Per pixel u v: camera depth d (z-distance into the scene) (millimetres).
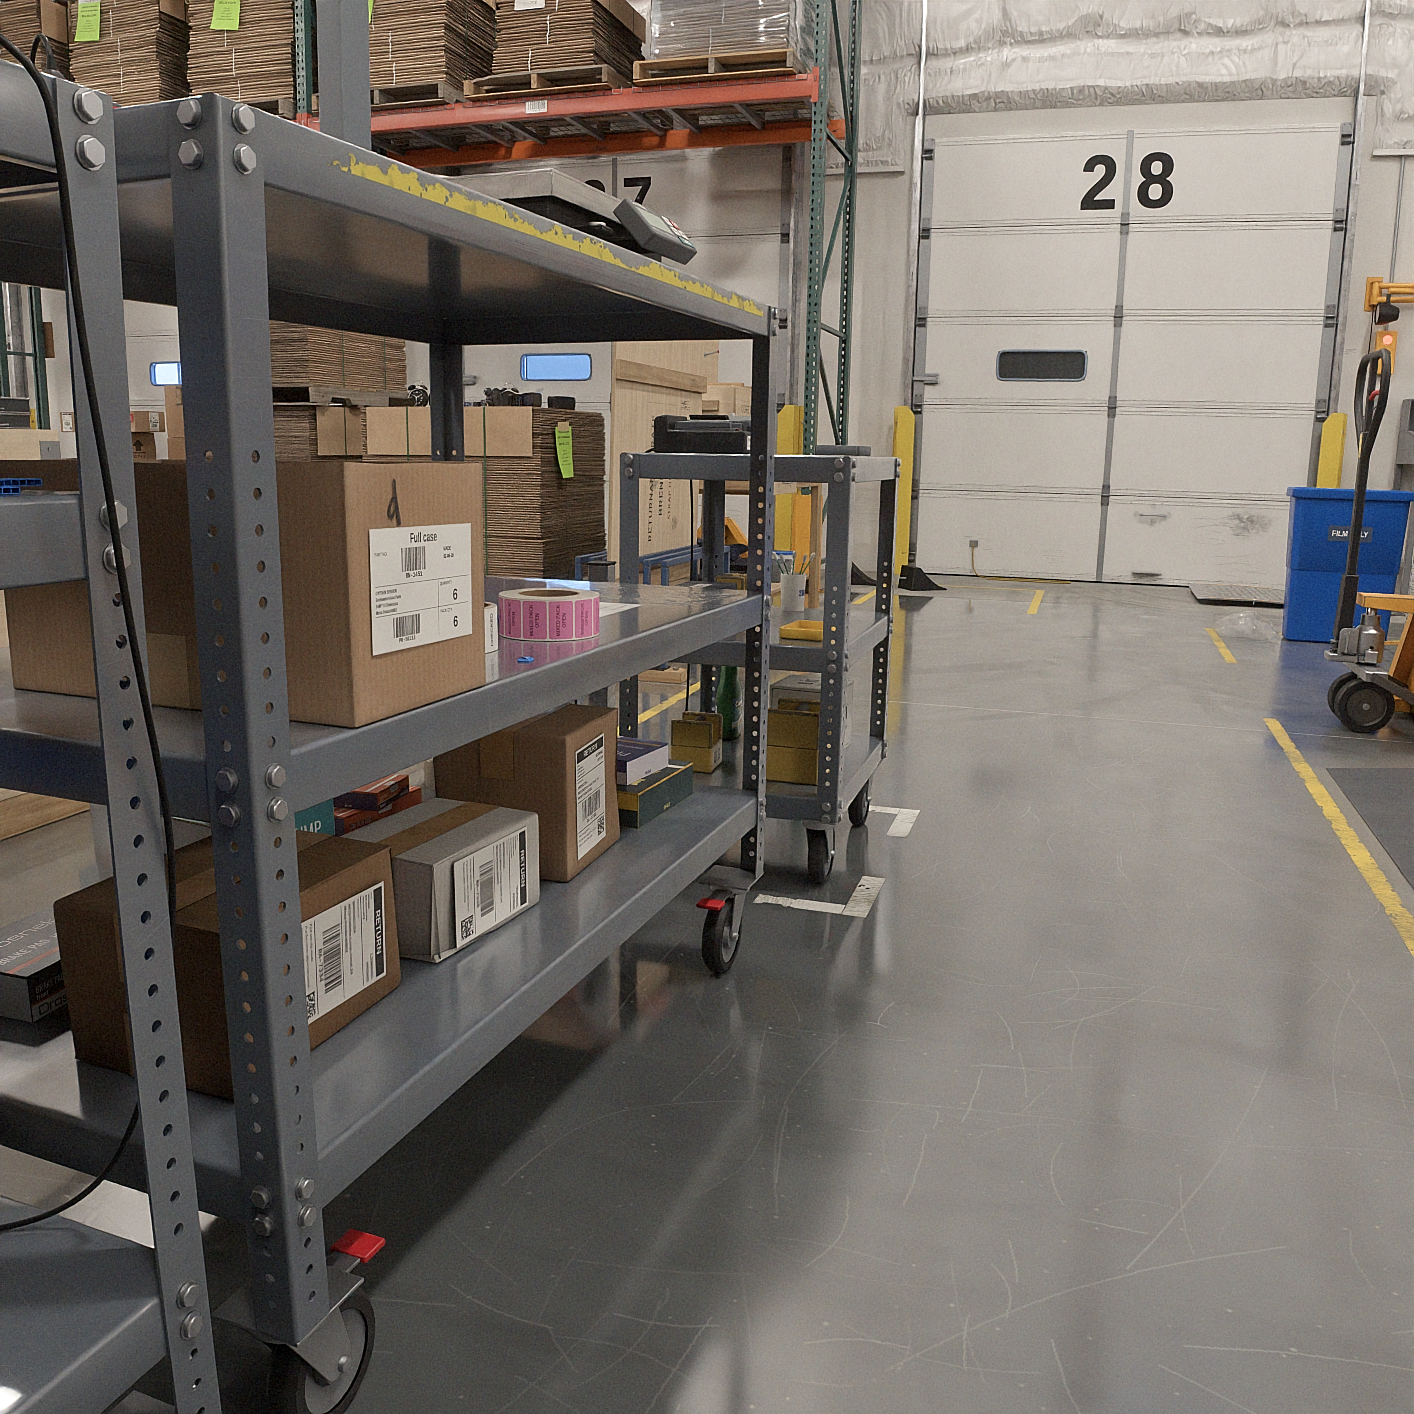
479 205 1051
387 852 1229
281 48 8097
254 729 839
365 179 900
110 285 679
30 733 923
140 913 745
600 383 9349
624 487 2336
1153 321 8048
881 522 2769
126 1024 1052
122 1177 981
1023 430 8449
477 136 9248
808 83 7036
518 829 1443
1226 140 7693
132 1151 969
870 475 2404
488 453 6474
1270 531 8074
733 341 8964
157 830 753
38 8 8693
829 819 2333
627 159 8938
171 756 870
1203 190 7795
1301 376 7830
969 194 8252
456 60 7952
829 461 2203
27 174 695
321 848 1214
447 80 7826
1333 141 7502
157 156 776
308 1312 951
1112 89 7812
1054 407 8354
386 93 7893
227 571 815
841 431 8435
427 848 1344
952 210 8307
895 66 8250
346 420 7341
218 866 869
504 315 2022
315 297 1758
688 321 1917
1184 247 7899
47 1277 798
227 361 784
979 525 8670
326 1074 1081
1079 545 8482
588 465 7031
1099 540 8428
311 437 7069
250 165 775
